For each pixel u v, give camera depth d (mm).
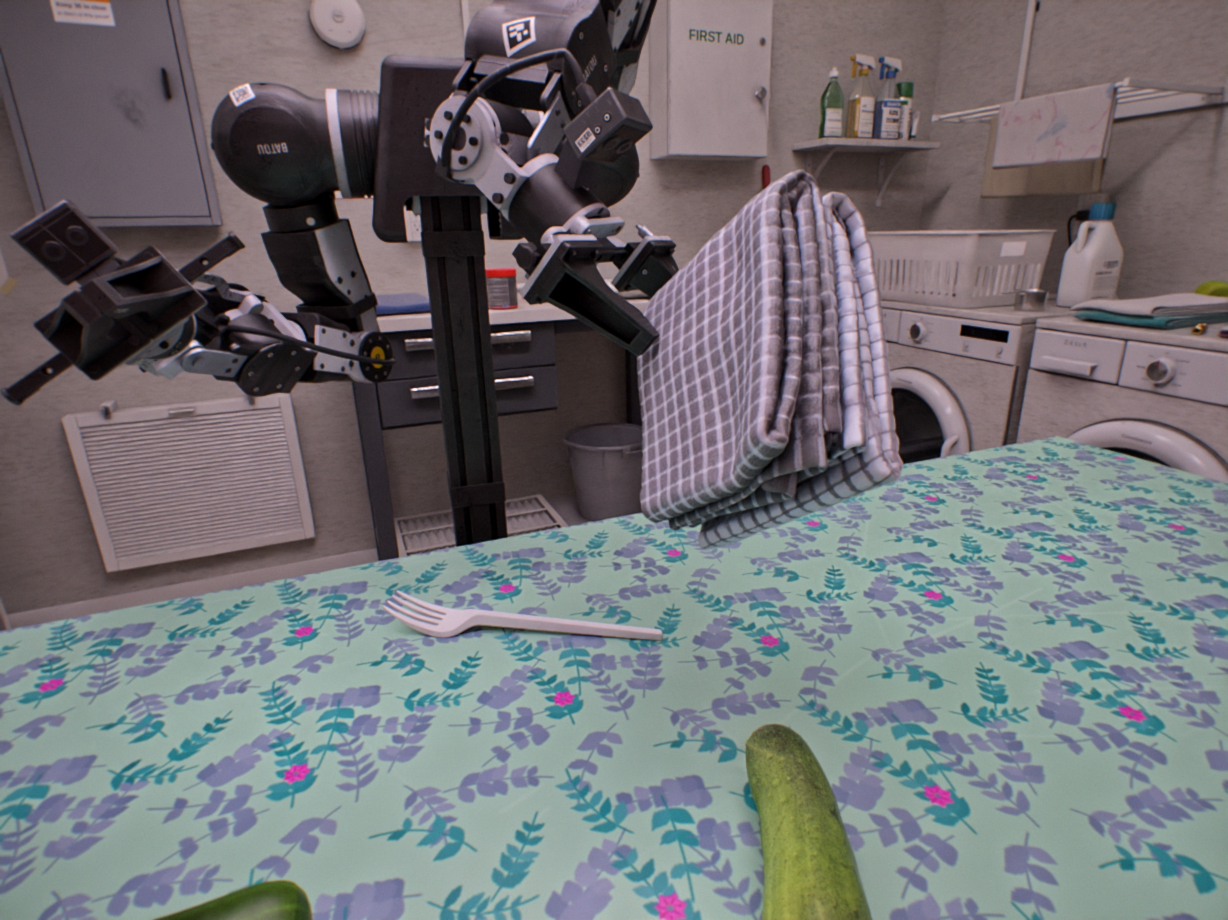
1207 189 1870
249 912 275
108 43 1563
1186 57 1871
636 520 738
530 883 330
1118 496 777
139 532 1931
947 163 2619
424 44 1913
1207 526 698
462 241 712
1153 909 312
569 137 443
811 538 688
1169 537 675
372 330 767
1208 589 580
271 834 360
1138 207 2034
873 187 2639
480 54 498
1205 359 1352
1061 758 401
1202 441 1382
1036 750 407
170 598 2059
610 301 416
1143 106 1969
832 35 2390
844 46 2420
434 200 702
